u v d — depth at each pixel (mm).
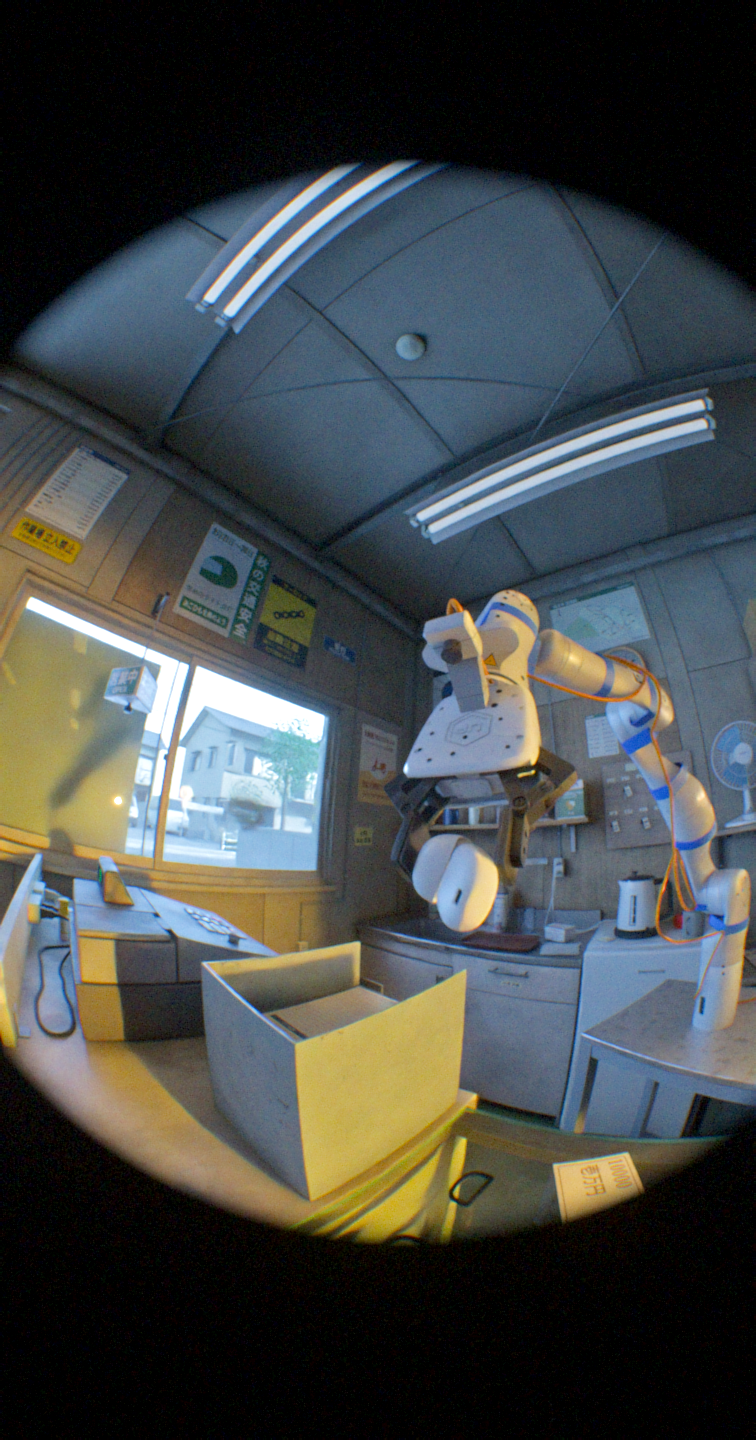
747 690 1133
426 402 1085
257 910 1191
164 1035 275
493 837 1731
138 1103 137
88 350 549
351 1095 169
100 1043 200
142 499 1059
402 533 1784
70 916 395
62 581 797
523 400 1034
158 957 327
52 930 424
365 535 1800
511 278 575
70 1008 227
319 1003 324
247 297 469
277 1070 158
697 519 1384
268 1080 159
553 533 1697
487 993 1057
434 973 1214
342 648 1909
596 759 1531
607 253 393
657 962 736
